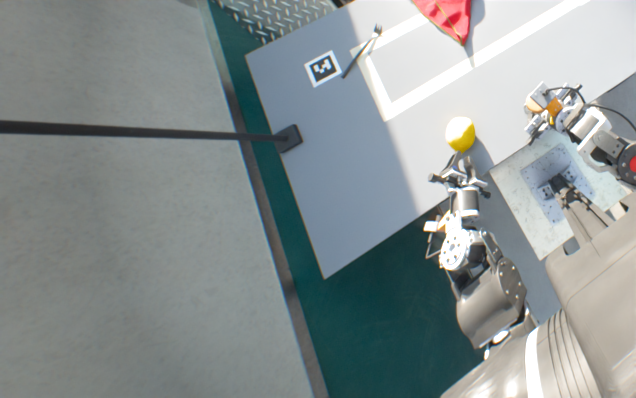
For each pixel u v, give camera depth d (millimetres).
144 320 328
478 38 634
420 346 695
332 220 518
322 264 496
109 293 316
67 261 302
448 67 612
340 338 524
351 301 589
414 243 919
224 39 667
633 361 102
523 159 860
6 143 309
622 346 110
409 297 756
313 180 540
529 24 645
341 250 503
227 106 577
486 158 553
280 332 444
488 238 346
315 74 606
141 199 383
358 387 505
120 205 361
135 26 500
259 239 492
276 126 572
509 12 655
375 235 511
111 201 356
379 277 697
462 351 835
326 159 552
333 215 521
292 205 587
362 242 507
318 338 489
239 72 654
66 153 344
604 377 104
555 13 654
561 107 371
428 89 596
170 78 506
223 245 439
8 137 312
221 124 545
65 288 292
